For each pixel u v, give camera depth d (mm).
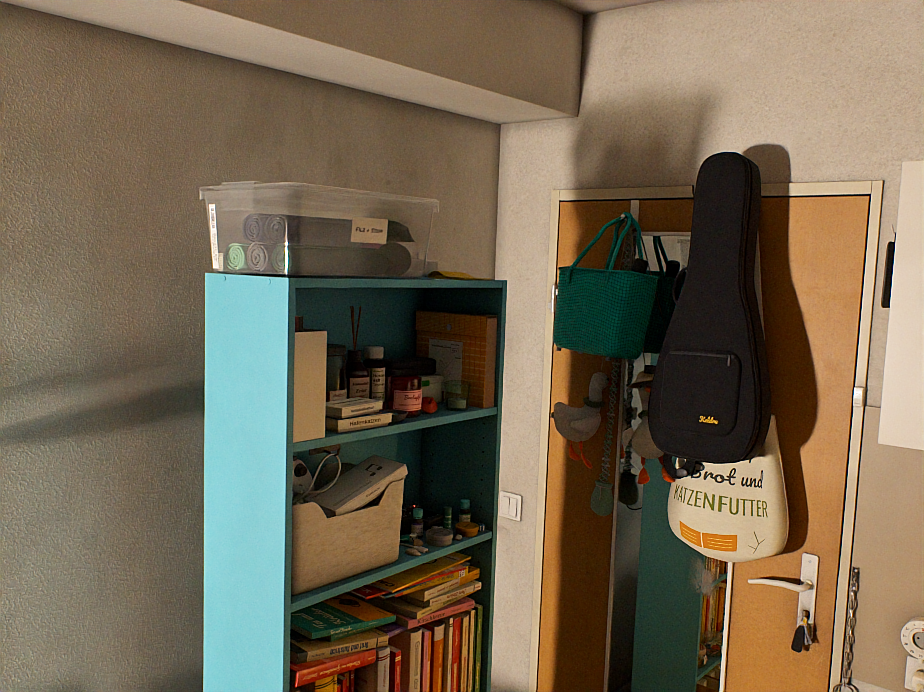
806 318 2023
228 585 1546
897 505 1920
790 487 2071
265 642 1485
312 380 1454
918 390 1623
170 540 1824
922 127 1850
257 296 1443
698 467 2090
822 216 1987
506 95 2137
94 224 1631
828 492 2014
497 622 2691
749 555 2016
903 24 1862
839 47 1949
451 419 1750
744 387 1893
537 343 2532
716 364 1928
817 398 2018
